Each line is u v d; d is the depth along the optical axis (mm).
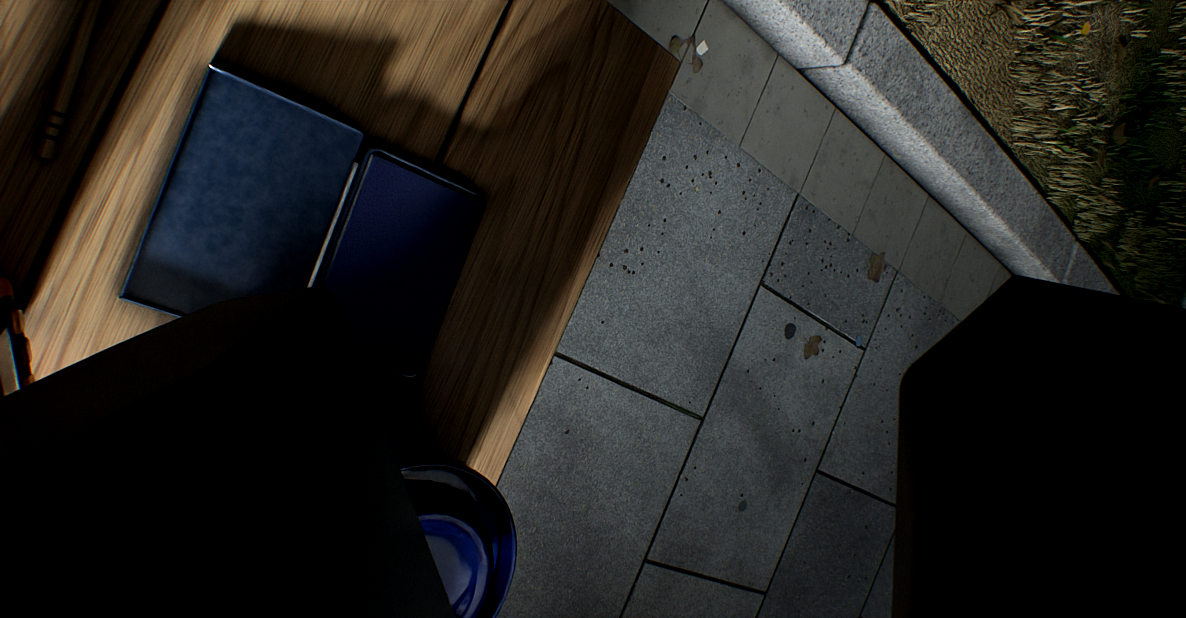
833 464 1904
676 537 1655
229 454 67
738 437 1706
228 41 362
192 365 66
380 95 405
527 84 450
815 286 1756
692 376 1600
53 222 336
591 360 1453
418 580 104
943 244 1992
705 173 1525
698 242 1546
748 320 1660
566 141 470
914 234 1918
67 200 351
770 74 1571
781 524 1836
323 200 389
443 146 433
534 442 1415
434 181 416
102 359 72
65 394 64
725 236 1582
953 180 1800
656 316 1520
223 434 66
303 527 76
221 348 69
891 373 1969
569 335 1416
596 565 1547
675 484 1629
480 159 442
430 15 412
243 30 365
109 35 334
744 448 1722
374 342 413
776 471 1794
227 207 370
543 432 1422
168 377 64
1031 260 2050
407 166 412
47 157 324
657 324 1525
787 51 1549
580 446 1474
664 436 1587
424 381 447
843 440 1909
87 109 335
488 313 461
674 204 1496
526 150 456
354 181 394
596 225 492
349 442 89
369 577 89
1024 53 1816
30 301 335
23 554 51
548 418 1423
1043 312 57
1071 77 1943
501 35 436
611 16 472
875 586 2101
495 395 474
